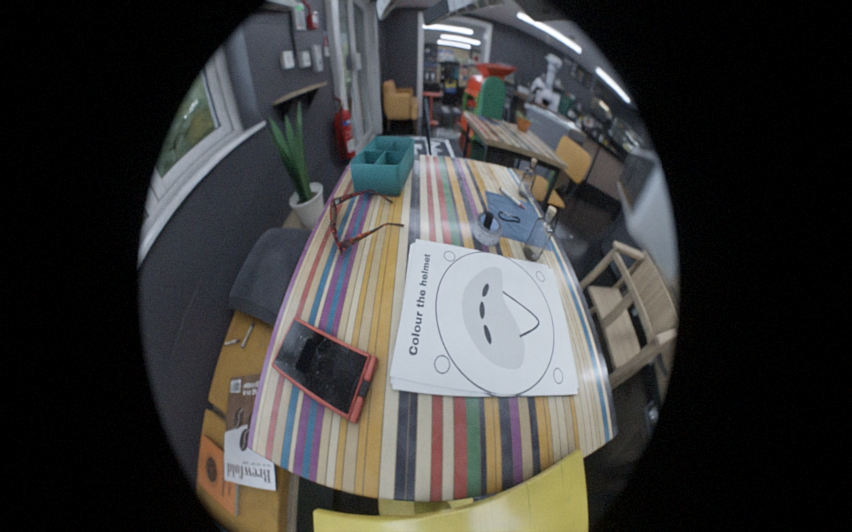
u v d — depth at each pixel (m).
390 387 0.217
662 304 0.278
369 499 0.610
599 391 0.184
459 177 0.486
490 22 1.953
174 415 0.203
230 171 0.455
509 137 0.811
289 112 0.727
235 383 0.391
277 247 0.534
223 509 0.184
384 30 2.282
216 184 0.401
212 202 0.398
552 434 0.170
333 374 0.211
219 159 0.377
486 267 0.307
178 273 0.283
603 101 2.111
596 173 1.977
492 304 0.270
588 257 1.404
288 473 0.326
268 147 0.645
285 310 0.270
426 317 0.260
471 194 0.439
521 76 2.667
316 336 0.236
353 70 1.577
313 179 1.135
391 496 0.151
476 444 0.179
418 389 0.212
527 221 0.391
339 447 0.177
